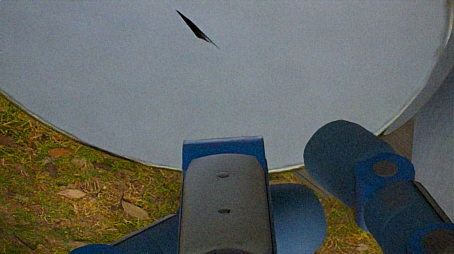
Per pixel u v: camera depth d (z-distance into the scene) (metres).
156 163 0.526
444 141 0.491
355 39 0.429
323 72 0.449
